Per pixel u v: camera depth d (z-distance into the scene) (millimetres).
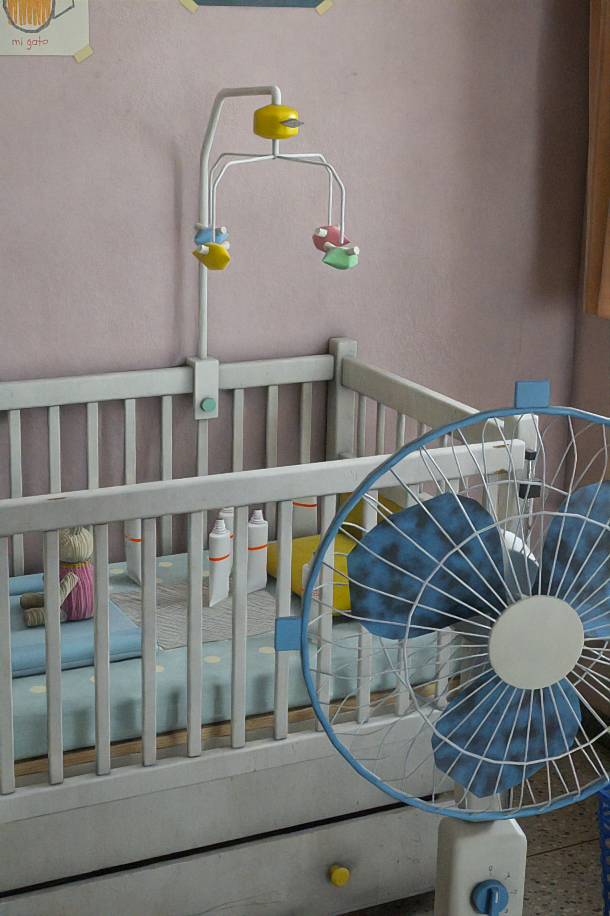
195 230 3058
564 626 1422
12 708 2354
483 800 1587
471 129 3271
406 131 3205
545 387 1411
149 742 2472
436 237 3301
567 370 3540
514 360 3469
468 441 2818
